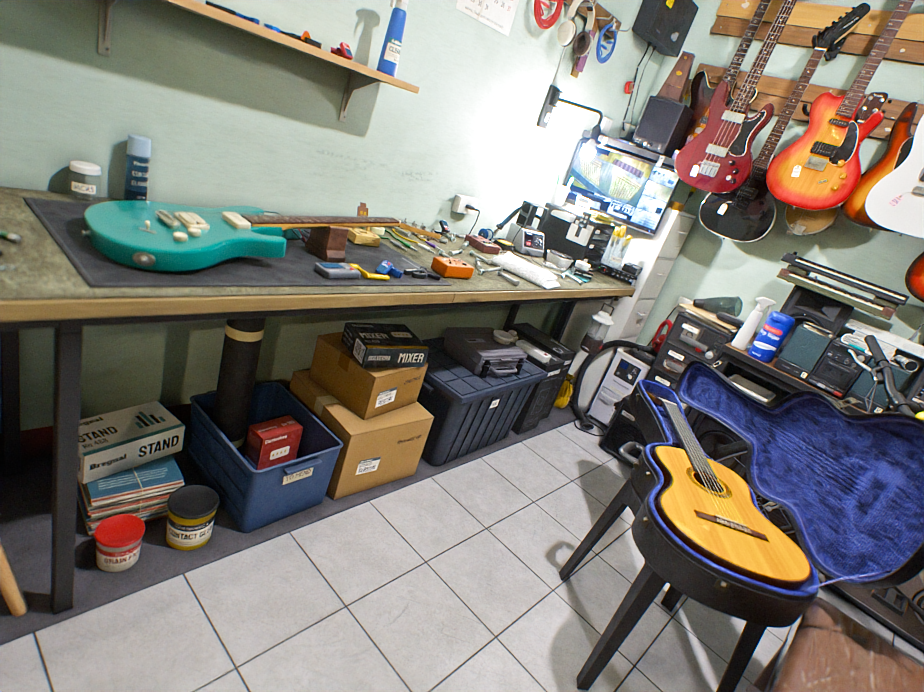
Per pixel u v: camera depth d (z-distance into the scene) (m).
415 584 1.577
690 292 2.876
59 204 1.213
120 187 1.378
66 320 0.896
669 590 1.791
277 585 1.433
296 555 1.539
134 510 1.439
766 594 1.138
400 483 1.962
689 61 2.537
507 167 2.395
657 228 2.628
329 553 1.581
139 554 1.385
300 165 1.694
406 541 1.722
